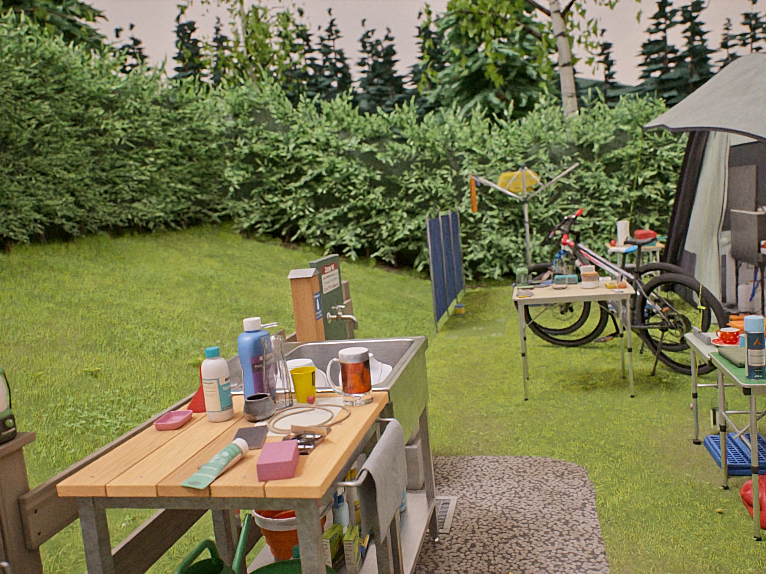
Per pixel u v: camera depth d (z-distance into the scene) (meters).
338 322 3.359
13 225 7.324
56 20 13.676
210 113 11.962
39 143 8.036
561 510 2.851
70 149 8.517
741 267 6.685
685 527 2.631
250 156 10.635
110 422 3.557
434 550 2.626
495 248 9.940
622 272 4.846
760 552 2.407
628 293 4.074
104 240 7.955
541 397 4.388
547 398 4.356
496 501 2.986
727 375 2.624
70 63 8.564
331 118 9.912
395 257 10.319
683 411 3.898
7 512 1.481
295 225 10.754
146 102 10.834
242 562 1.977
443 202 9.925
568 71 13.278
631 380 4.202
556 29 13.233
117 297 5.806
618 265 6.667
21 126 7.692
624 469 3.197
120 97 9.669
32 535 1.517
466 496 3.061
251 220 10.891
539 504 2.921
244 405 1.749
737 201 6.306
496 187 7.809
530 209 9.883
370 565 2.203
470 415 4.106
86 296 5.734
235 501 1.388
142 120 10.033
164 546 2.008
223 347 5.086
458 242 9.175
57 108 8.060
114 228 9.567
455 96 21.166
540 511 2.859
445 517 2.872
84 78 9.110
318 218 10.560
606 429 3.707
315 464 1.417
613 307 5.006
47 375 3.983
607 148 9.433
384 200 10.101
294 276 2.844
